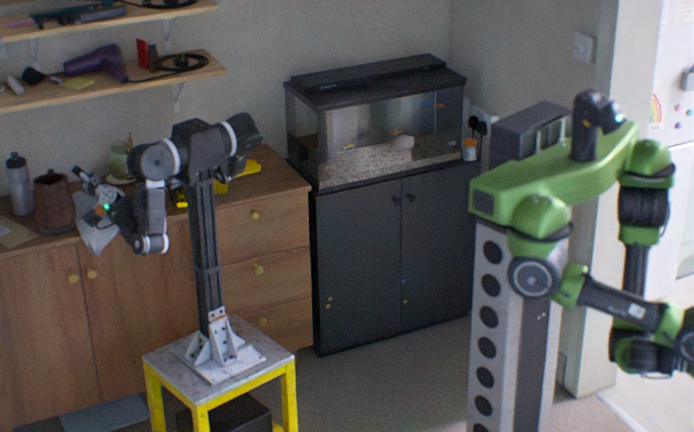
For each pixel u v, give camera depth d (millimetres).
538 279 2154
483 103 3869
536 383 2693
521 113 2383
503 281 2443
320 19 3717
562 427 3525
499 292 2465
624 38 3068
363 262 3784
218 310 3054
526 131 2283
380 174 3676
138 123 3570
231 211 3378
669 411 3588
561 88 3387
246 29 3605
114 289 3303
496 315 2499
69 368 3349
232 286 3501
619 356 2433
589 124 2233
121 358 3422
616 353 2476
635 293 2515
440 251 3928
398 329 3997
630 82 3152
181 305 3442
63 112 3432
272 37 3662
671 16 3590
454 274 4009
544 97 3489
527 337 2575
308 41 3732
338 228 3670
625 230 2485
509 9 3571
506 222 2165
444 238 3910
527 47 3519
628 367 2232
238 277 3497
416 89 3580
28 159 3445
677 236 4089
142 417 3580
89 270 3202
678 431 3487
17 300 3166
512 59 3622
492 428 2650
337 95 3517
